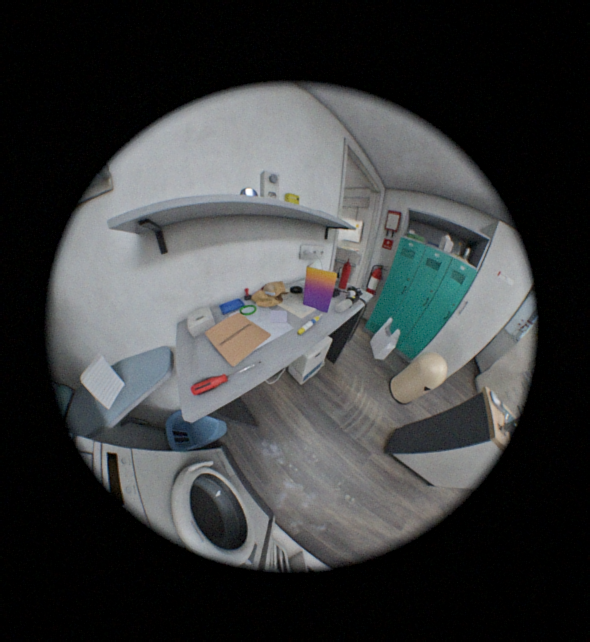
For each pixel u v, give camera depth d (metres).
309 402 0.986
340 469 0.523
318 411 0.919
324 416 0.881
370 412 0.864
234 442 0.668
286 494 0.392
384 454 0.542
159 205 0.102
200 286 0.426
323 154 0.296
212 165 0.166
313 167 0.344
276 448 0.672
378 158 0.347
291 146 0.220
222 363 0.299
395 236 1.063
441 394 0.803
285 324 0.437
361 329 1.807
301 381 1.054
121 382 0.158
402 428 0.610
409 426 0.553
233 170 0.217
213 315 0.468
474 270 0.332
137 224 0.105
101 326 0.151
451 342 0.717
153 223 0.141
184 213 0.182
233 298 0.571
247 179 0.270
